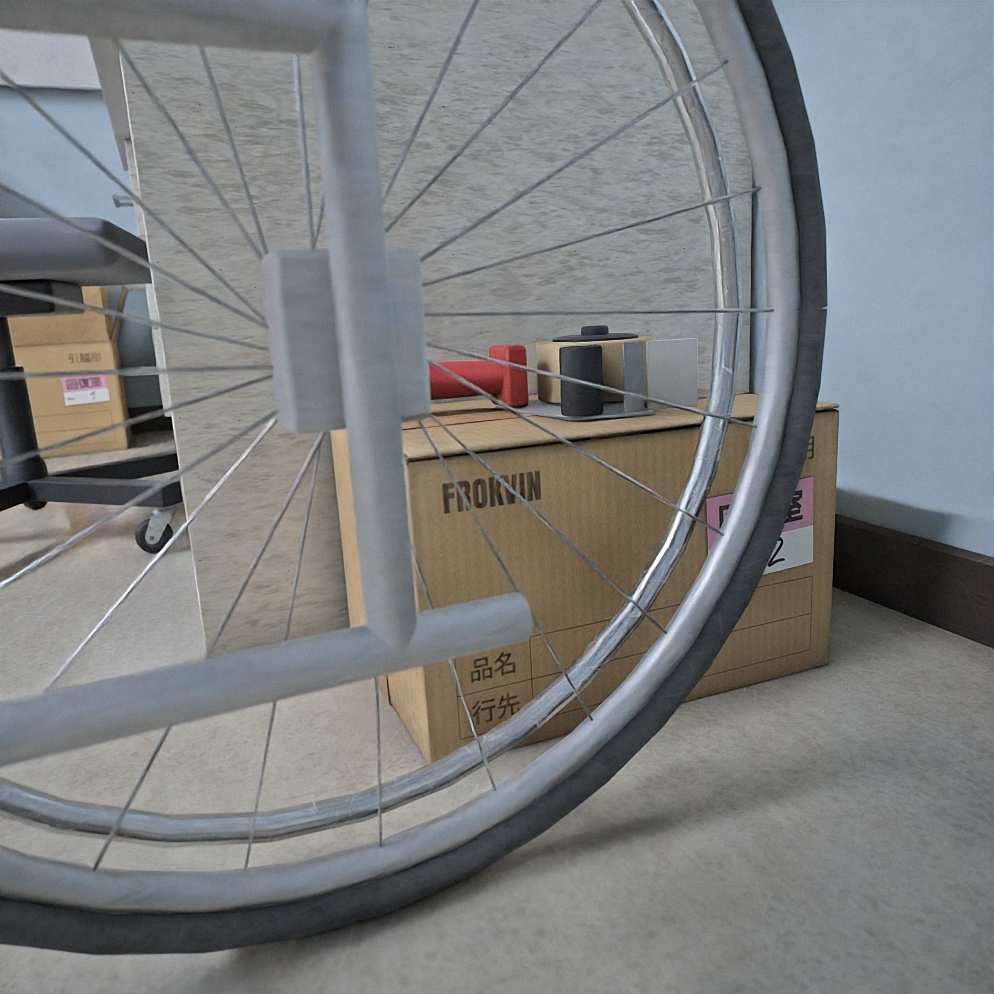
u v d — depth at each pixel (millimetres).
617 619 498
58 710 278
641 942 394
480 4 733
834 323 811
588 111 791
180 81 654
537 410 656
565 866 450
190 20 257
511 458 528
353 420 306
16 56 2104
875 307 762
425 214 750
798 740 564
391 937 405
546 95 772
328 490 764
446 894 433
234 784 548
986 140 641
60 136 2206
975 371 676
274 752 585
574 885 435
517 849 466
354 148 284
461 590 532
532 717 478
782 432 475
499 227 779
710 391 503
